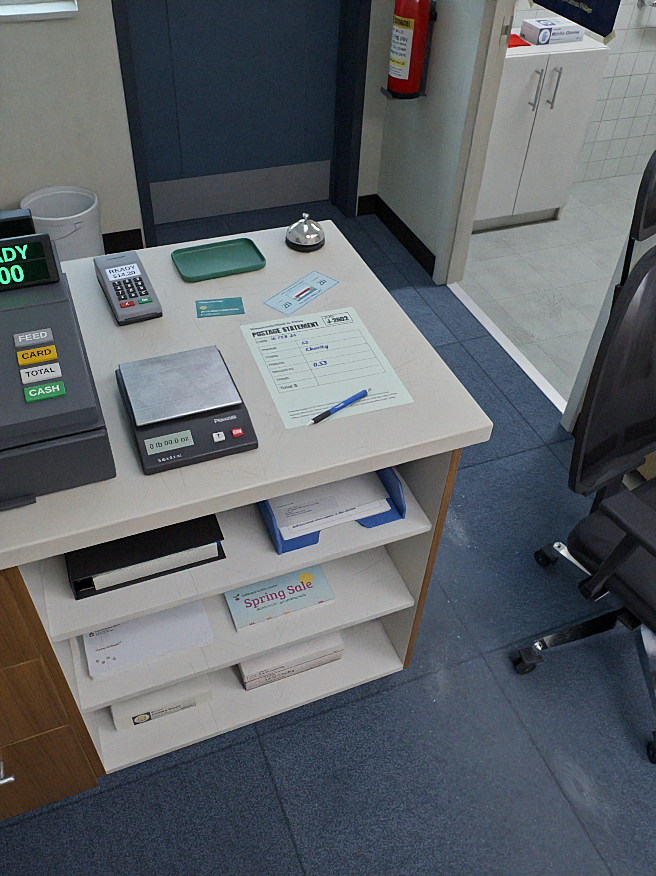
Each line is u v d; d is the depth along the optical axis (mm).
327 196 3657
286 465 1072
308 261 1476
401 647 1742
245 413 1095
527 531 2226
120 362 1224
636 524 1419
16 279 1055
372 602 1579
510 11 2472
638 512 1441
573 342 2927
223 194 3444
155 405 1078
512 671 1892
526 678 1880
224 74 3084
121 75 2786
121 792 1639
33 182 2928
